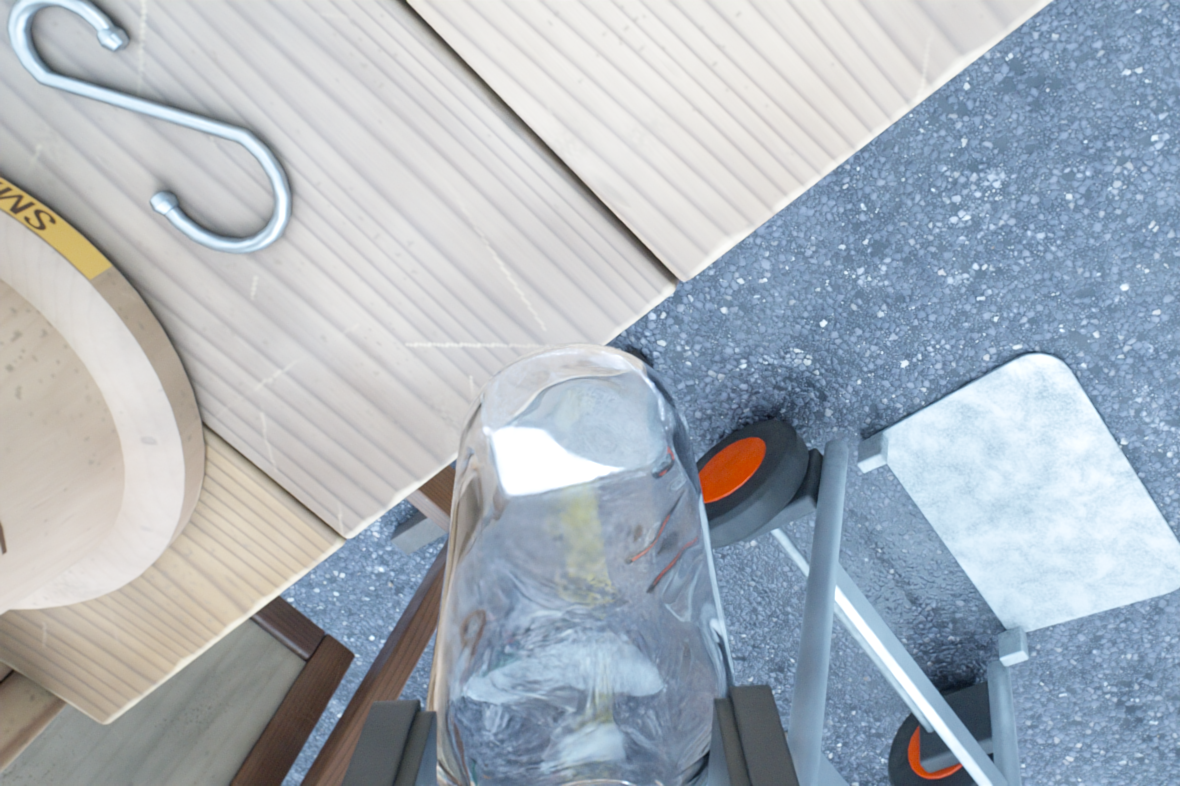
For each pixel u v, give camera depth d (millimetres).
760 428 1203
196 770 876
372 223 260
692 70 231
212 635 339
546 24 231
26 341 263
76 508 278
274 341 281
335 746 908
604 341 268
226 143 255
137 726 862
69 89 249
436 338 274
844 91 229
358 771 111
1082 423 1169
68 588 315
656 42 229
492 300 266
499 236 257
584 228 253
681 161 241
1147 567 1249
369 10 235
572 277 260
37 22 247
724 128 236
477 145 247
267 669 978
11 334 261
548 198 251
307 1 236
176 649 345
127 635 345
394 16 235
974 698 1306
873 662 1263
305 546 315
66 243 266
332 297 272
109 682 357
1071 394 1153
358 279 268
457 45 236
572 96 238
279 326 279
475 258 261
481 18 232
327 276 269
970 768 1117
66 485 271
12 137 262
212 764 889
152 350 277
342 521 309
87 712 365
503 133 244
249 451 301
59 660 354
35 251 262
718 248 251
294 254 267
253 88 247
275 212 258
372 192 256
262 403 292
